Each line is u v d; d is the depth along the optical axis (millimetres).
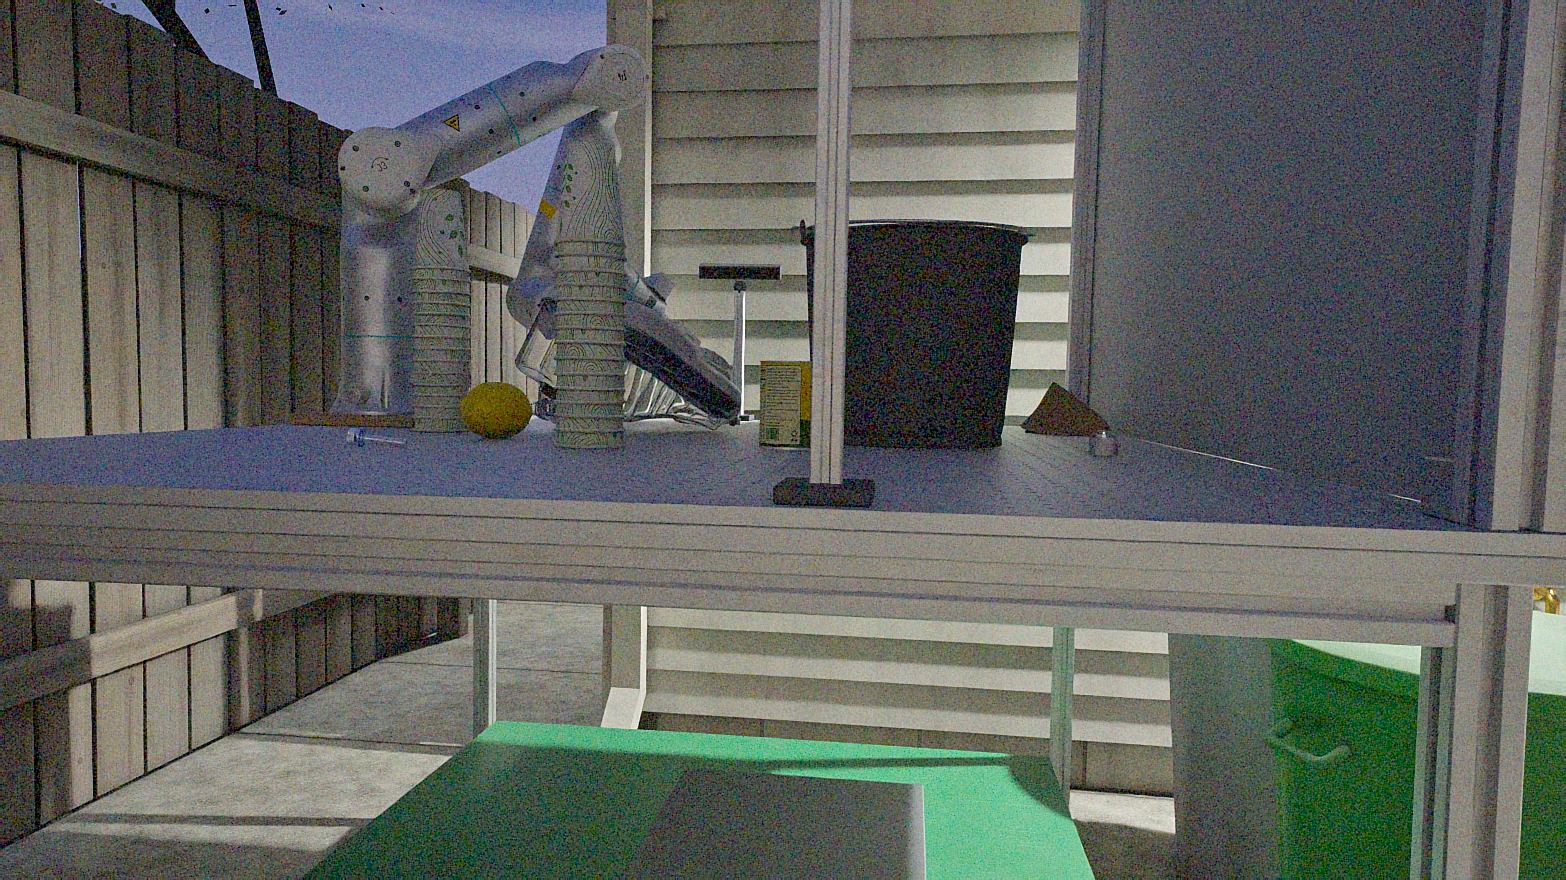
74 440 1106
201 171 2599
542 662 3602
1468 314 583
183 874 2045
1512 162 547
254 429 1405
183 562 685
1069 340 2038
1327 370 875
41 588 2226
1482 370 576
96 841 2187
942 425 1237
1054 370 2487
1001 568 604
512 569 655
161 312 2543
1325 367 879
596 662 3612
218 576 674
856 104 2514
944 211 2495
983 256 1226
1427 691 602
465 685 3317
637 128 2508
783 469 887
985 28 2453
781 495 620
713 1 2553
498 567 656
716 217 2576
